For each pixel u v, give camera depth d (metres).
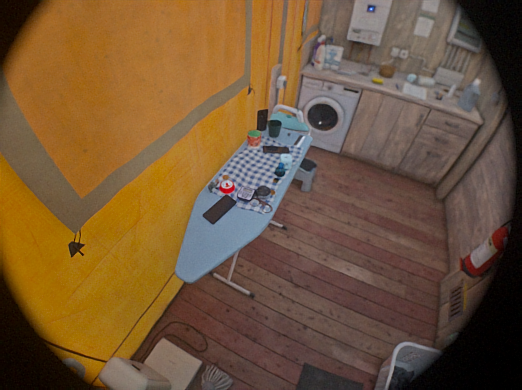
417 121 2.028
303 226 2.031
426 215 2.113
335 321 1.487
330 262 1.796
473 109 1.867
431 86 2.129
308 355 1.343
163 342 1.338
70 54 0.503
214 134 1.321
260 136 1.360
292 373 1.271
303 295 1.618
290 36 1.887
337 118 2.430
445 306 1.428
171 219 1.204
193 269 0.880
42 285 0.631
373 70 2.357
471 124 1.790
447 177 2.169
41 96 0.485
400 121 2.108
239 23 1.121
